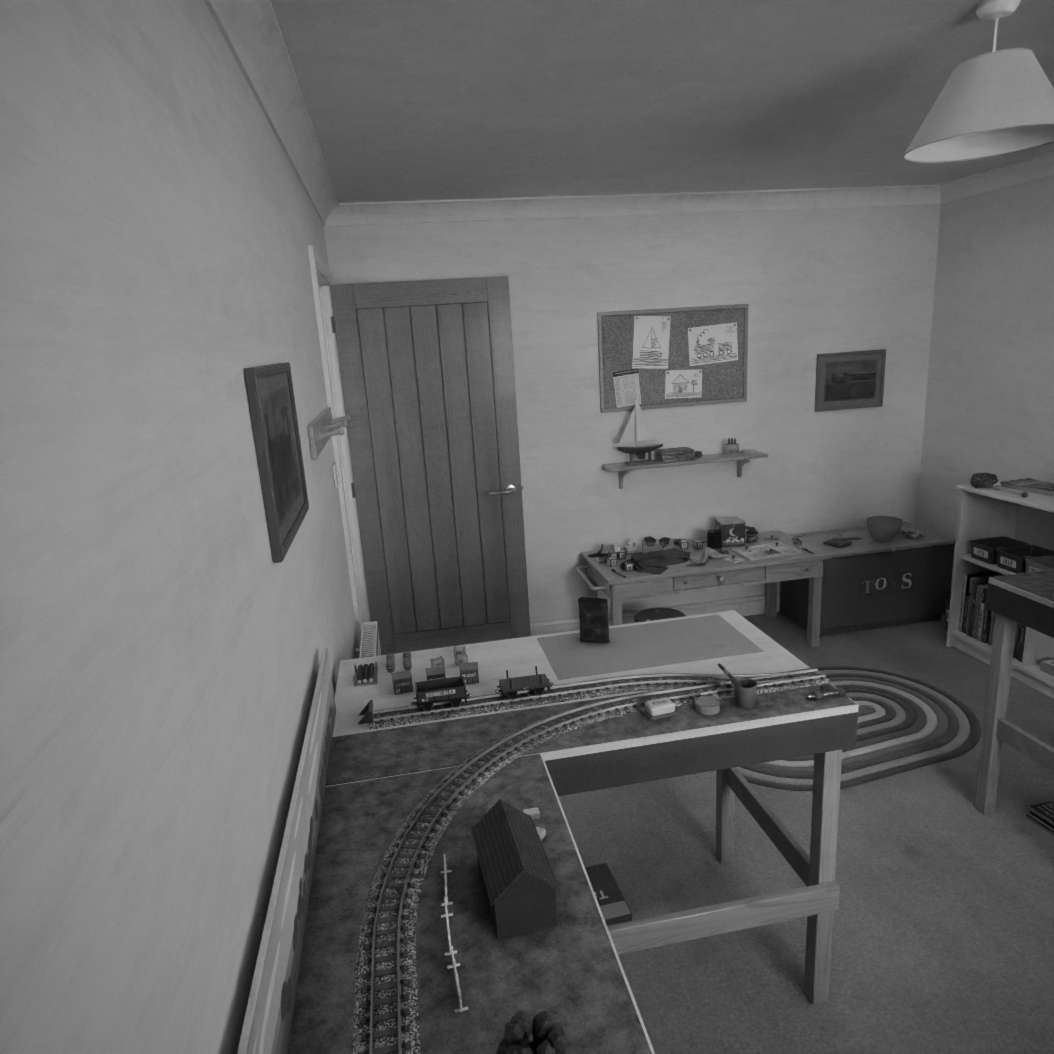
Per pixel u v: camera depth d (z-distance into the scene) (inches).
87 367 23.37
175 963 25.53
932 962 77.45
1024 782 105.89
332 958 41.03
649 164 117.98
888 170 134.85
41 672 18.59
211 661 33.77
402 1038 35.89
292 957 38.95
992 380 148.95
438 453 144.88
